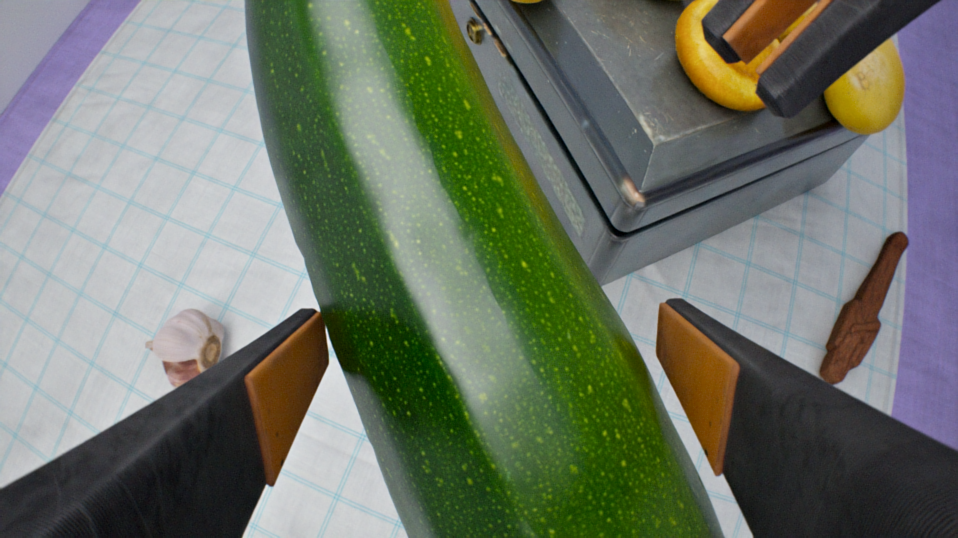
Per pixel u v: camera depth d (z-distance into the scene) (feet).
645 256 1.324
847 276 1.423
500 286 0.251
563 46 1.116
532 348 0.246
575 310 0.261
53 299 1.377
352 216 0.257
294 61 0.261
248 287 1.399
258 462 0.224
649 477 0.248
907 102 1.674
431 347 0.247
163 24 1.742
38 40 1.662
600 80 1.082
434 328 0.247
